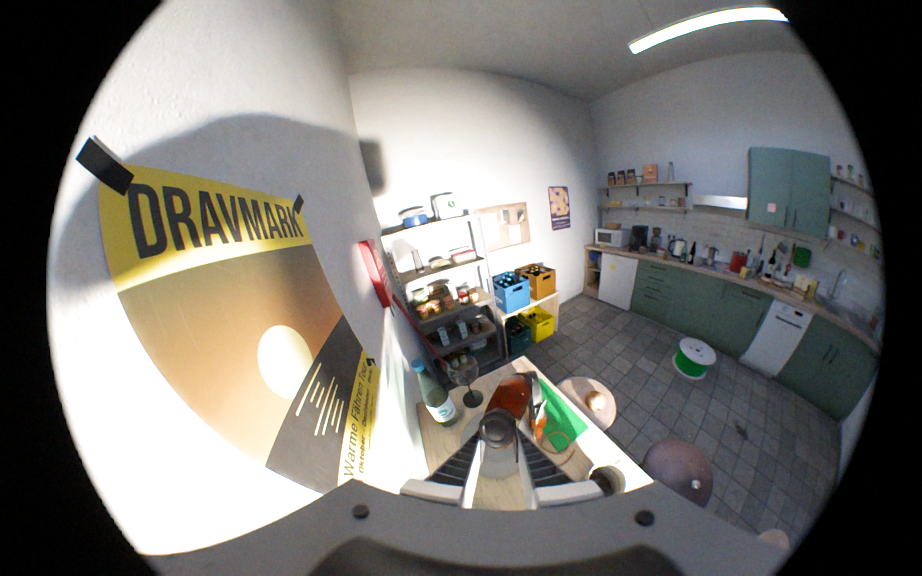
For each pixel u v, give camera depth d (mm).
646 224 1745
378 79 888
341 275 364
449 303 1498
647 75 705
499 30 610
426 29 552
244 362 81
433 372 1745
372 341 434
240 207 98
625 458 250
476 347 1912
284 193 181
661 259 1369
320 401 158
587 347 1732
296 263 198
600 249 2143
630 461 238
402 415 408
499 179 1624
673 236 1405
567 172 1881
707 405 602
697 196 853
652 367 1181
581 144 1813
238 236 97
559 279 2407
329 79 369
